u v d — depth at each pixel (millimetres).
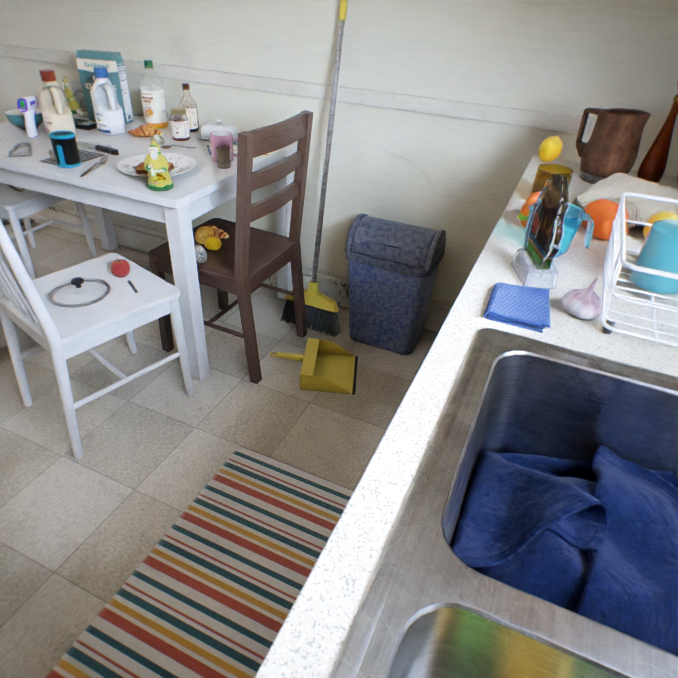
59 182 1854
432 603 432
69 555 1435
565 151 1834
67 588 1359
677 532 634
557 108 1778
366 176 2195
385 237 2039
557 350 738
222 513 1559
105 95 2152
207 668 1212
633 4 1560
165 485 1642
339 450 1792
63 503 1572
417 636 442
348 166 2207
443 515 506
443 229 2170
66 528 1503
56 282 1754
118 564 1419
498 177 1973
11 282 1449
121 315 1607
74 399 1948
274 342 2300
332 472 1712
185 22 2189
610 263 877
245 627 1291
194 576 1394
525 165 1912
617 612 547
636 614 546
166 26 2235
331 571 454
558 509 631
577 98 1740
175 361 2161
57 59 2551
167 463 1715
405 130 2031
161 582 1376
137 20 2278
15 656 1221
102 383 2029
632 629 543
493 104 1855
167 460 1725
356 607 429
